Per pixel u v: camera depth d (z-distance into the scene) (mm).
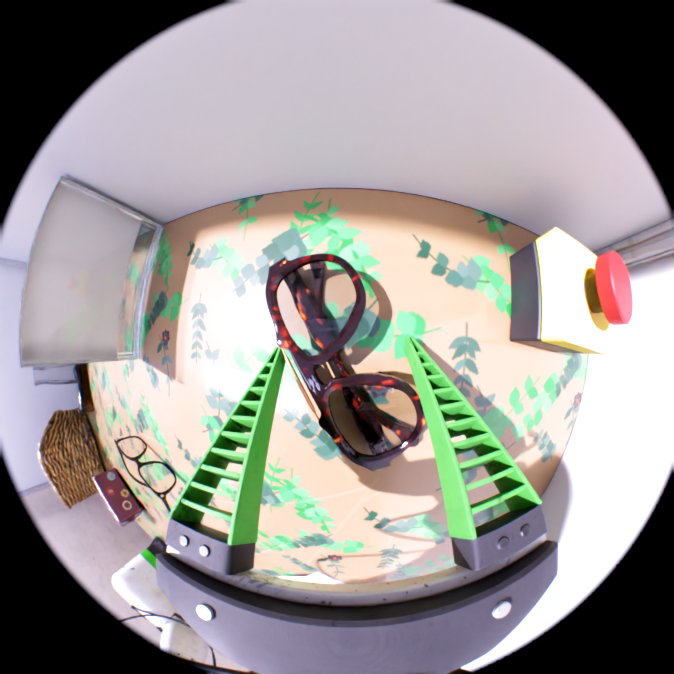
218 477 63
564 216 60
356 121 61
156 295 157
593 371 78
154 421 161
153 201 109
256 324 134
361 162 94
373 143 76
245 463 58
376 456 104
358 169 101
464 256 111
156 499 179
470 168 72
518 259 93
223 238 141
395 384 96
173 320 150
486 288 109
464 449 61
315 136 74
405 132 62
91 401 231
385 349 120
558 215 64
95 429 245
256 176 110
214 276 141
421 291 117
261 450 71
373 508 120
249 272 135
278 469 132
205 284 143
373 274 121
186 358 147
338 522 125
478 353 110
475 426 64
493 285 108
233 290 138
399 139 68
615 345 53
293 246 130
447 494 51
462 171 77
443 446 60
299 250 129
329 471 126
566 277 52
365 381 98
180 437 152
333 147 82
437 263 115
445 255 114
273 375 97
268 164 98
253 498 54
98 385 211
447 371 114
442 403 83
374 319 121
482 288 110
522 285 91
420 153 75
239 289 137
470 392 111
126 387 175
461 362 112
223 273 140
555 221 71
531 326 82
